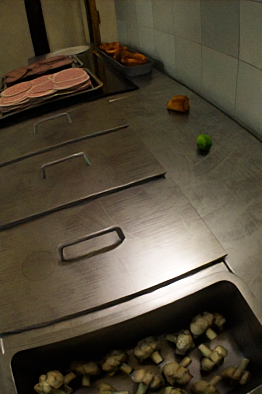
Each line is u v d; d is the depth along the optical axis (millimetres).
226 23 501
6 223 429
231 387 297
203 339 361
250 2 400
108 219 416
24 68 1031
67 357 327
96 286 337
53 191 474
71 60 998
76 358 338
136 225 403
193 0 564
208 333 331
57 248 356
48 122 668
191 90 778
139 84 811
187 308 346
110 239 389
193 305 347
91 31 1647
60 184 485
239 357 330
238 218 403
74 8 1730
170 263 352
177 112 655
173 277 337
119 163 512
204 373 321
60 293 332
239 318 326
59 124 651
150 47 923
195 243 370
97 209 433
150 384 294
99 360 352
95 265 360
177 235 383
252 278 328
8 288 340
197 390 274
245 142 544
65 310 314
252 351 303
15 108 736
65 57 1058
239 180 463
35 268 362
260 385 222
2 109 736
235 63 540
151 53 936
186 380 289
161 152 539
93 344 322
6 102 742
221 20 511
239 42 494
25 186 492
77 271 355
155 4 747
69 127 633
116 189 468
